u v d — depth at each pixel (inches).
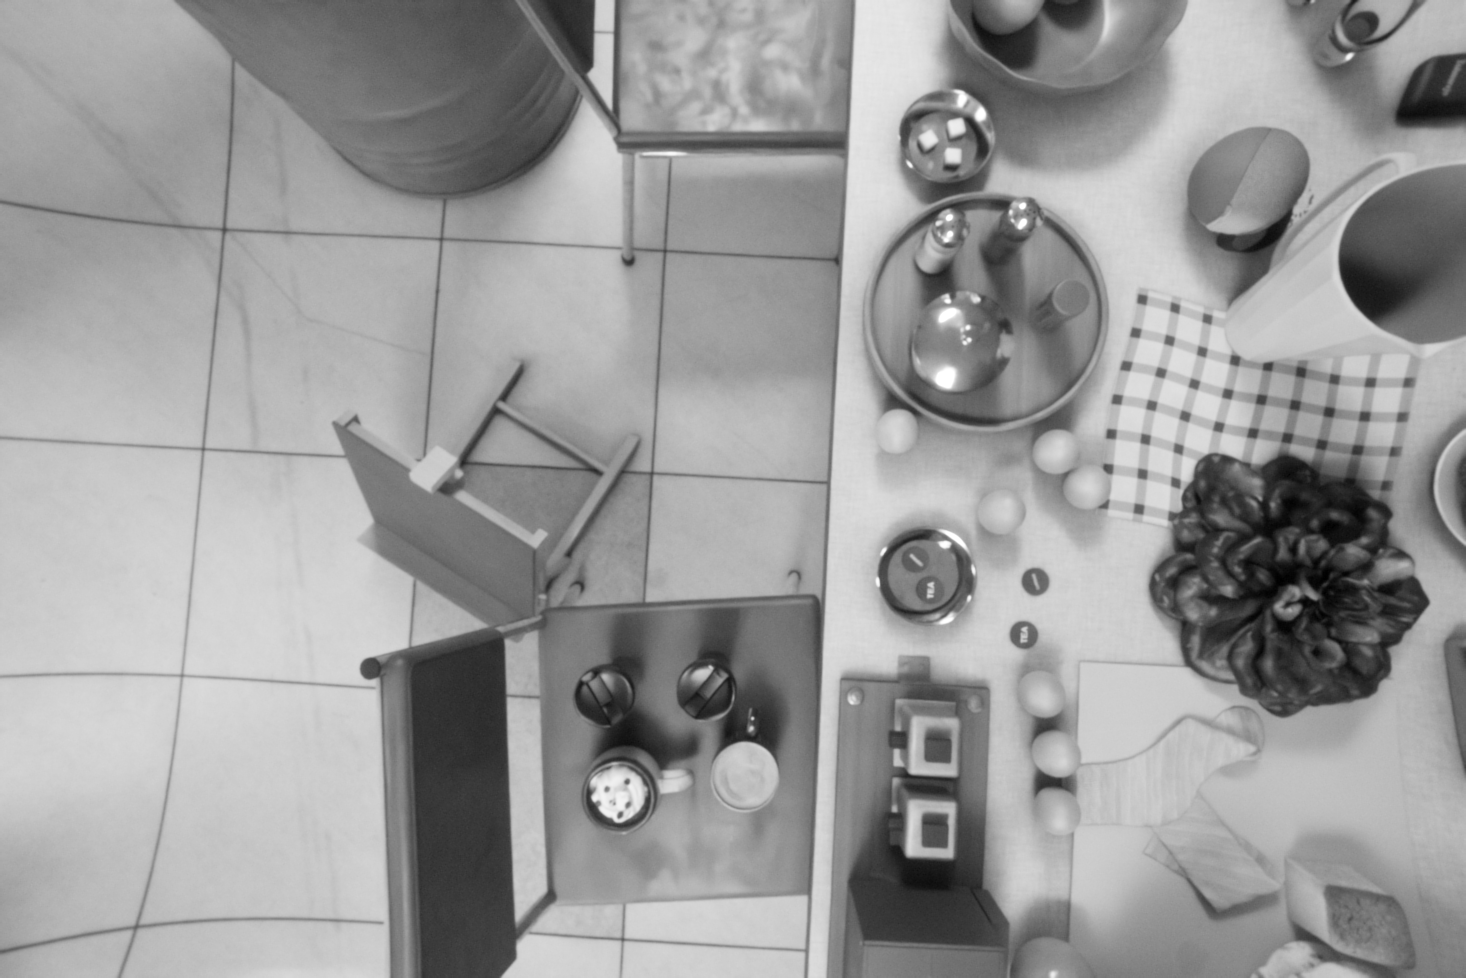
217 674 59.73
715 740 40.74
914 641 30.83
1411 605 27.37
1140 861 30.20
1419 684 30.68
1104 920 30.09
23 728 59.60
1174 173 31.81
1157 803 30.04
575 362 60.95
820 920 30.26
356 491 60.46
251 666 59.76
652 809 37.33
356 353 61.04
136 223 61.68
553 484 60.44
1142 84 32.02
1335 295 24.02
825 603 30.96
